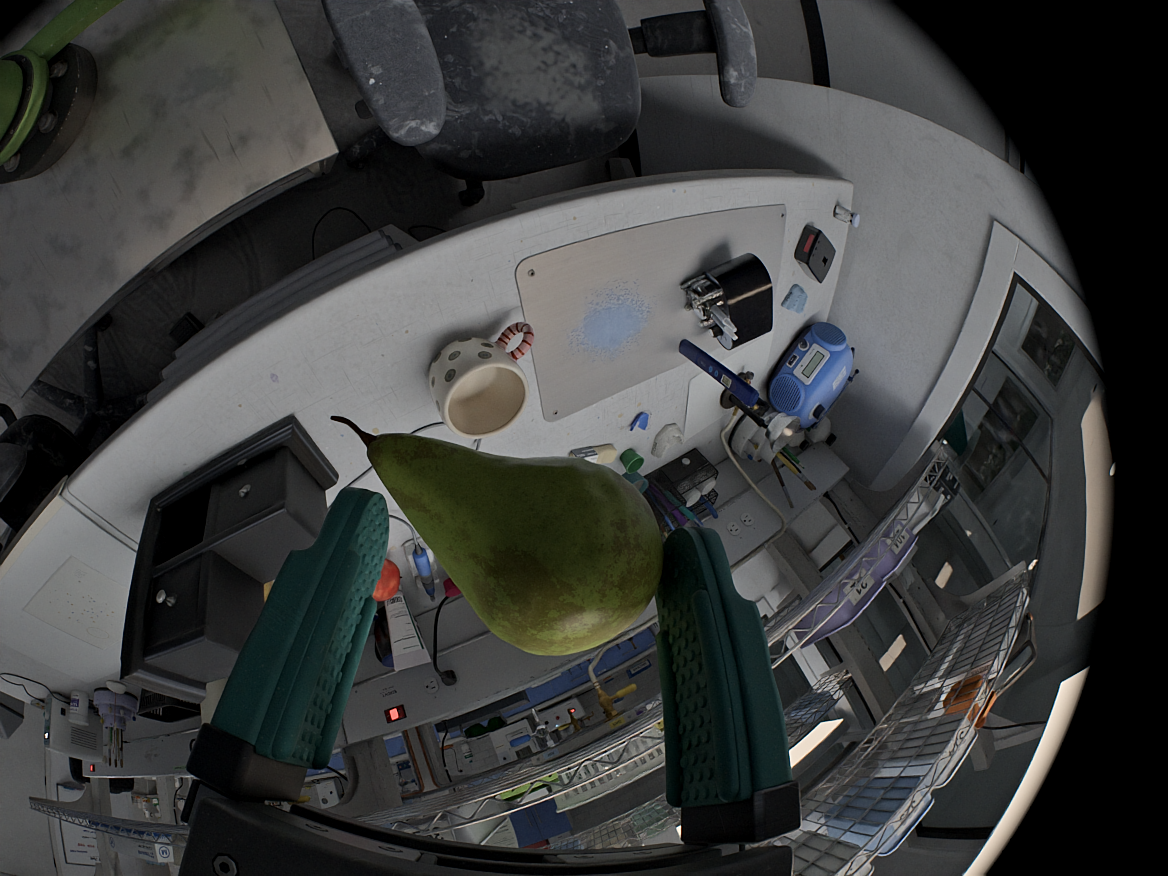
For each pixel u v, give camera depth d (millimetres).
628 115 428
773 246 385
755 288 342
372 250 464
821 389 522
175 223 265
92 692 650
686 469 691
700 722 62
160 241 270
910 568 475
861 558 344
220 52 146
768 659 60
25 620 379
